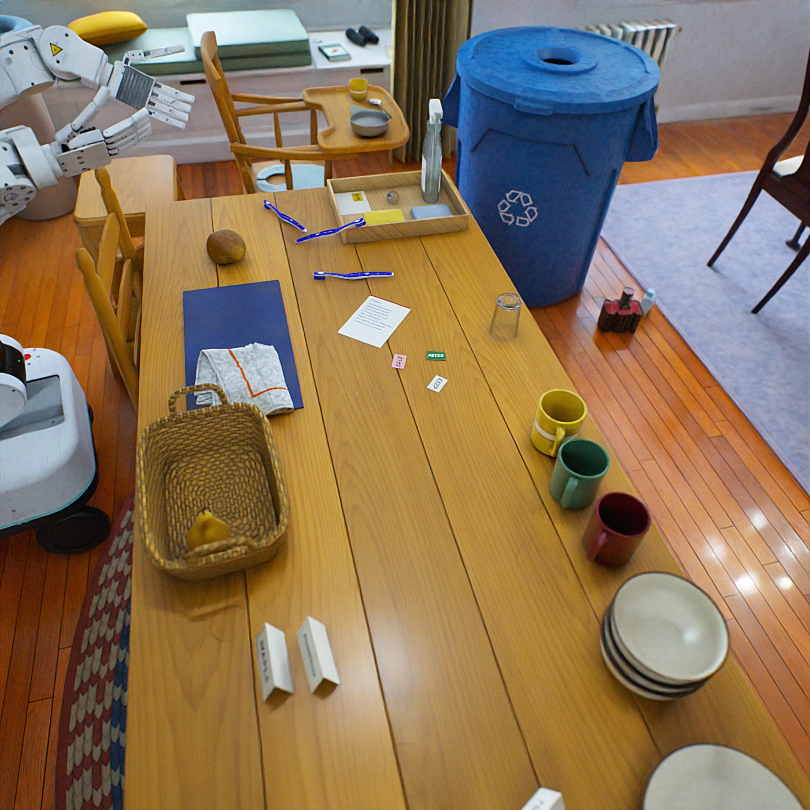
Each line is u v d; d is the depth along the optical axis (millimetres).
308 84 3259
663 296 2722
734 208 3226
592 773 831
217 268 1540
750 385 2374
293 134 3413
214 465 1138
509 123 2103
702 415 2276
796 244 2983
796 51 3781
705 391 2363
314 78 3245
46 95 3010
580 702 890
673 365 2447
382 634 946
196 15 3281
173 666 907
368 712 873
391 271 1551
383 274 1515
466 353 1362
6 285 2657
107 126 3173
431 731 859
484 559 1034
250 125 3342
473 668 917
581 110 2000
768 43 3700
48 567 1811
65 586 1775
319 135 1968
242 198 1757
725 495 2045
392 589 995
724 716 883
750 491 2059
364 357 1345
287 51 3127
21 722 1538
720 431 2228
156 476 1087
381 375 1310
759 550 1914
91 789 1443
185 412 1112
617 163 2245
